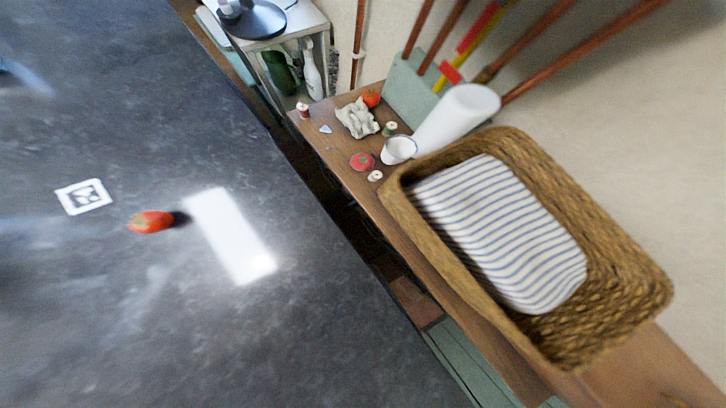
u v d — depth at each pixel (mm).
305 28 483
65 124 329
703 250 220
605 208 273
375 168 418
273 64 630
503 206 274
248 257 309
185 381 268
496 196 276
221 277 300
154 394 263
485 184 282
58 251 289
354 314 304
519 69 250
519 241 264
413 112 398
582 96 219
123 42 371
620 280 278
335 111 412
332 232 328
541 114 262
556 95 237
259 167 342
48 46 357
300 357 286
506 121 307
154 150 333
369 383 286
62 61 353
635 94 188
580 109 227
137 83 356
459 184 283
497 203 274
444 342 894
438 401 289
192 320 284
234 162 340
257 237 317
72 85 345
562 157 275
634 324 229
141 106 347
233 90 369
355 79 566
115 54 365
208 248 307
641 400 220
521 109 278
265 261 310
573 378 236
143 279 290
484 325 368
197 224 313
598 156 242
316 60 753
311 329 295
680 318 286
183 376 269
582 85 213
